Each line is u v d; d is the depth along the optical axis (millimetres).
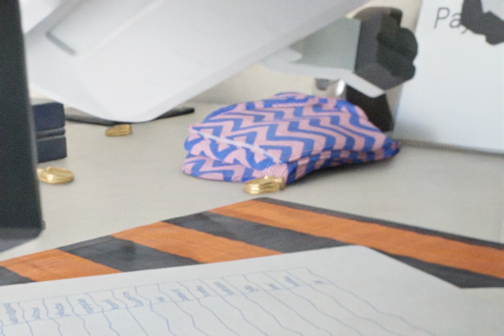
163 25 236
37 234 132
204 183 501
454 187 457
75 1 232
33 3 219
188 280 321
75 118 788
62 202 473
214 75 256
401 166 517
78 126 762
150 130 715
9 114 131
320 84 637
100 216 437
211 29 233
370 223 392
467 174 486
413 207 420
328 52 257
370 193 454
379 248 354
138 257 361
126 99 282
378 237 369
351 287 305
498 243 352
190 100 907
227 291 306
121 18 241
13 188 130
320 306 288
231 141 514
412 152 558
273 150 484
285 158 477
